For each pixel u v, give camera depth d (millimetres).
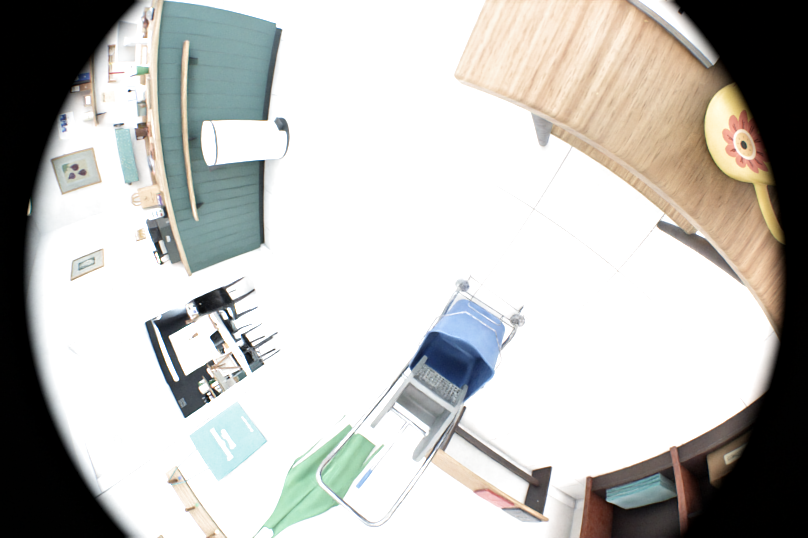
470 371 1067
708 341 508
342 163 1282
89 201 1358
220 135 1068
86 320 886
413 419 1540
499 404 1313
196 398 4353
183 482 663
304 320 2464
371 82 967
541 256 875
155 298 1342
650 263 616
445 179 987
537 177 769
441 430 711
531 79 155
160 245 1453
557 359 985
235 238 1942
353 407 1467
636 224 610
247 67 1099
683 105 89
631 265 665
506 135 769
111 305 1091
